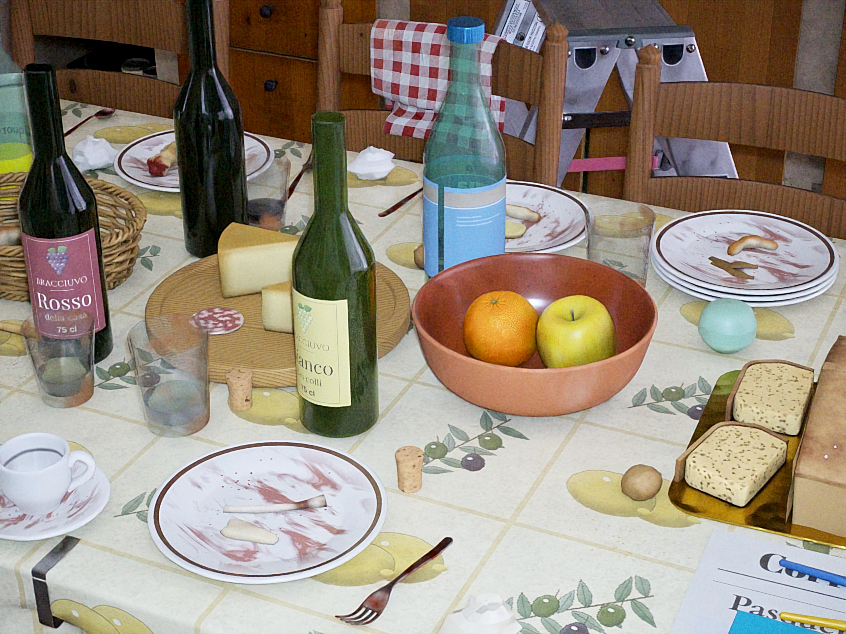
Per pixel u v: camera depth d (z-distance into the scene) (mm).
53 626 1260
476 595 1209
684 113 1903
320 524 1279
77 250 1453
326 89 2128
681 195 1939
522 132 2420
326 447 1360
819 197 1873
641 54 1879
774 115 1868
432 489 1334
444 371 1400
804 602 1197
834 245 1671
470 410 1444
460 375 1382
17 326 1570
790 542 1266
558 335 1425
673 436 1404
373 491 1305
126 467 1366
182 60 3791
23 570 1244
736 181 1909
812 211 1885
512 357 1461
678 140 2439
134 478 1351
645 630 1172
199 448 1392
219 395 1470
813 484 1254
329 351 1355
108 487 1312
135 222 1642
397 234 1772
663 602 1200
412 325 1586
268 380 1467
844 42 3080
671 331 1571
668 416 1433
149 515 1274
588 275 1526
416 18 3463
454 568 1239
